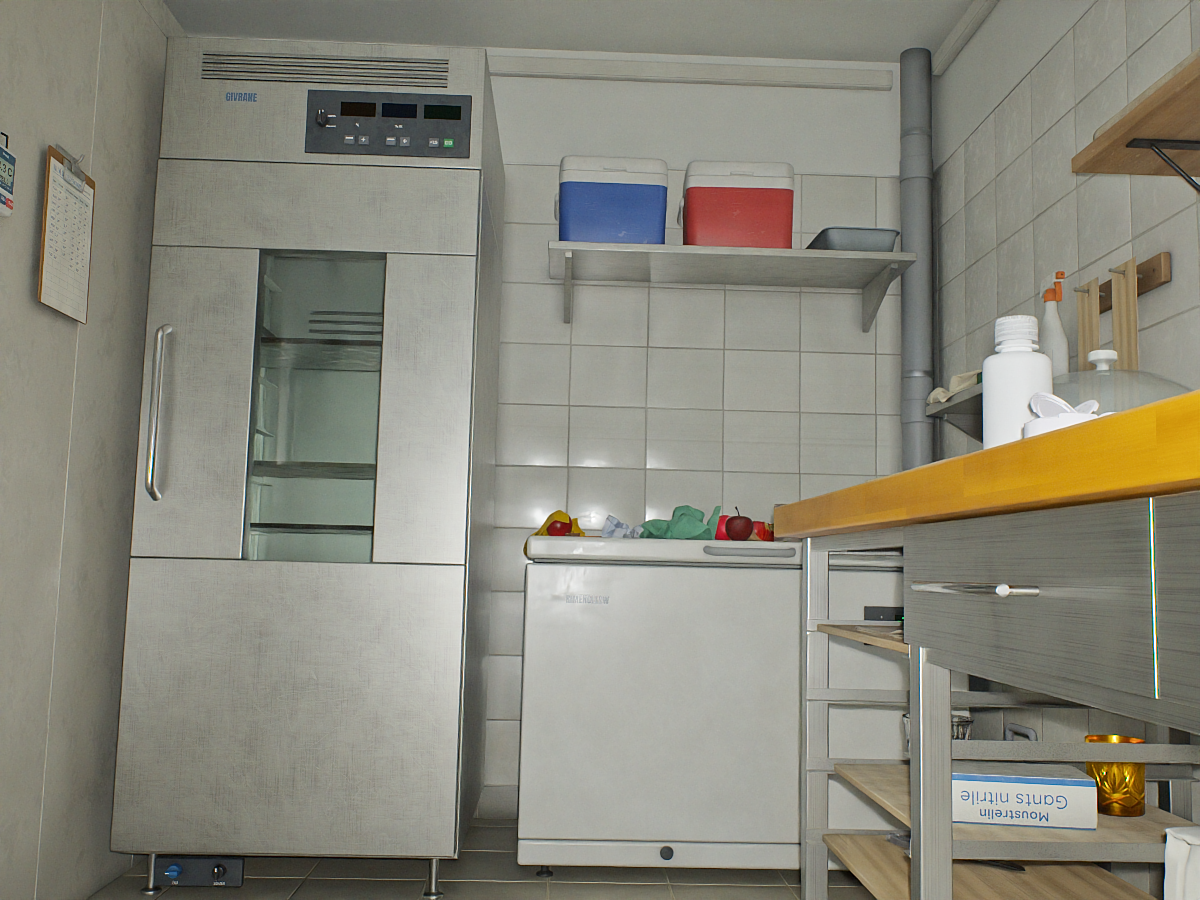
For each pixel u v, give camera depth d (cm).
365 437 352.6
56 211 230.6
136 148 276.5
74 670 249.5
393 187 274.3
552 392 367.7
